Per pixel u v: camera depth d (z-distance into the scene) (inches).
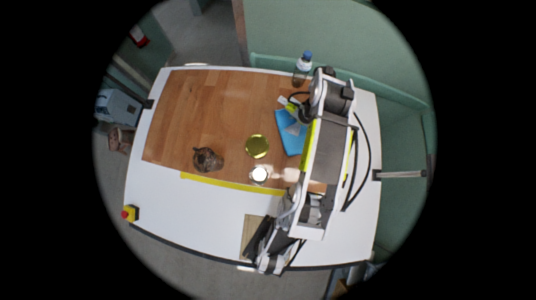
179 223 19.31
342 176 7.71
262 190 21.06
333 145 8.13
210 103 24.24
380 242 37.20
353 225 19.58
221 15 77.63
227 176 21.37
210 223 19.60
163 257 43.09
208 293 39.83
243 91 24.85
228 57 66.82
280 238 11.57
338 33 18.50
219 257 18.29
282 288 41.66
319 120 8.32
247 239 18.83
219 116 23.66
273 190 21.08
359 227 19.44
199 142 22.55
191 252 18.23
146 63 48.91
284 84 25.34
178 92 24.84
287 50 24.98
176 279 40.59
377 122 24.15
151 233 18.52
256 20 19.03
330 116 8.46
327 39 20.37
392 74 22.78
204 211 20.04
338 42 20.31
